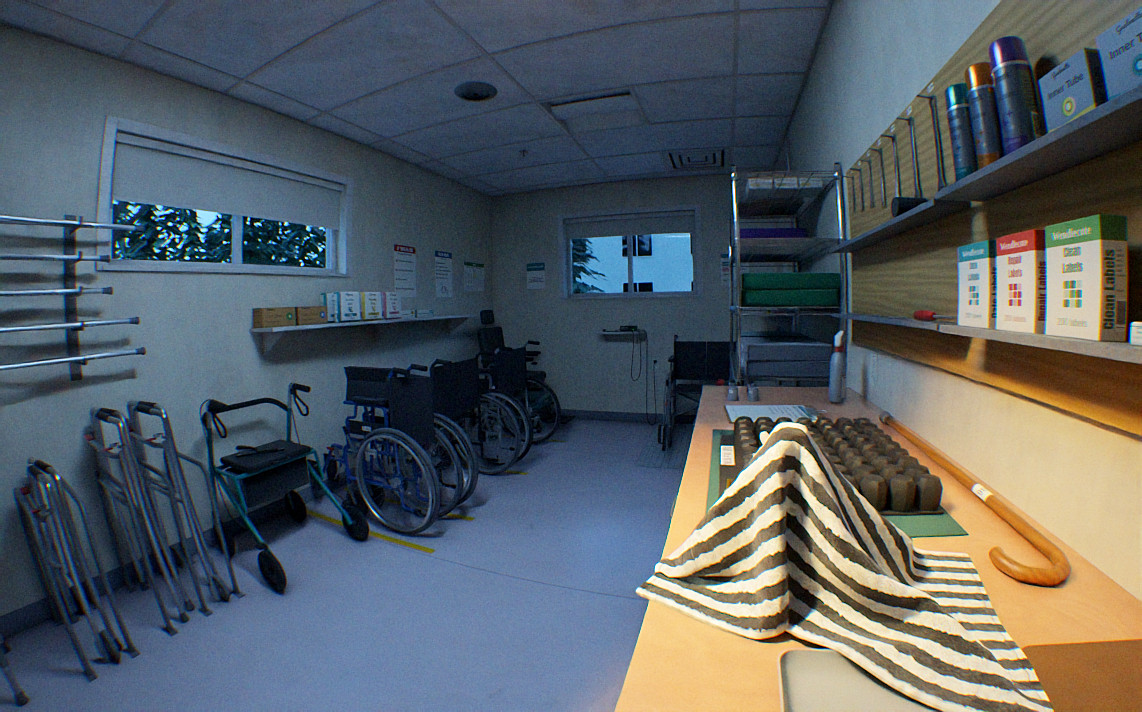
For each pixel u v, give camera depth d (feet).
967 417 2.468
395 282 11.162
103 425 4.409
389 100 7.578
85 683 2.580
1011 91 1.397
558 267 15.348
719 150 11.178
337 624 4.661
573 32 5.834
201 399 6.078
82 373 4.141
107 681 2.722
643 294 14.852
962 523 1.763
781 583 1.312
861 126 4.418
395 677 3.910
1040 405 1.676
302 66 5.798
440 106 8.137
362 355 10.044
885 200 3.858
